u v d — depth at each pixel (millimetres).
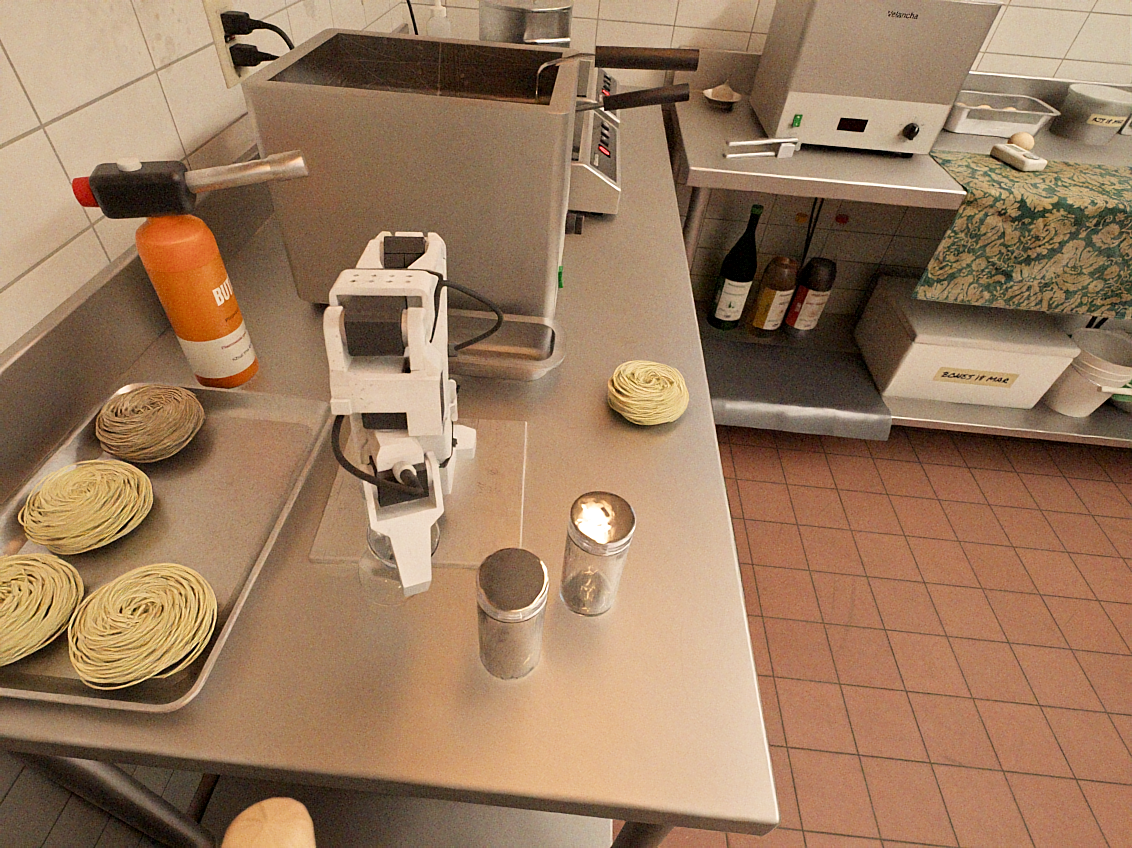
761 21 1533
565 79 685
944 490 1805
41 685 434
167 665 437
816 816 1169
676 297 874
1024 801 1209
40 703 432
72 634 442
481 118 608
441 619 496
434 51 787
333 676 458
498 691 457
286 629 482
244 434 629
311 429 640
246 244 913
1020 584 1580
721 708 457
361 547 530
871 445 1927
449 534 545
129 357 692
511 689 458
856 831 1155
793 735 1275
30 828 646
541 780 415
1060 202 1223
